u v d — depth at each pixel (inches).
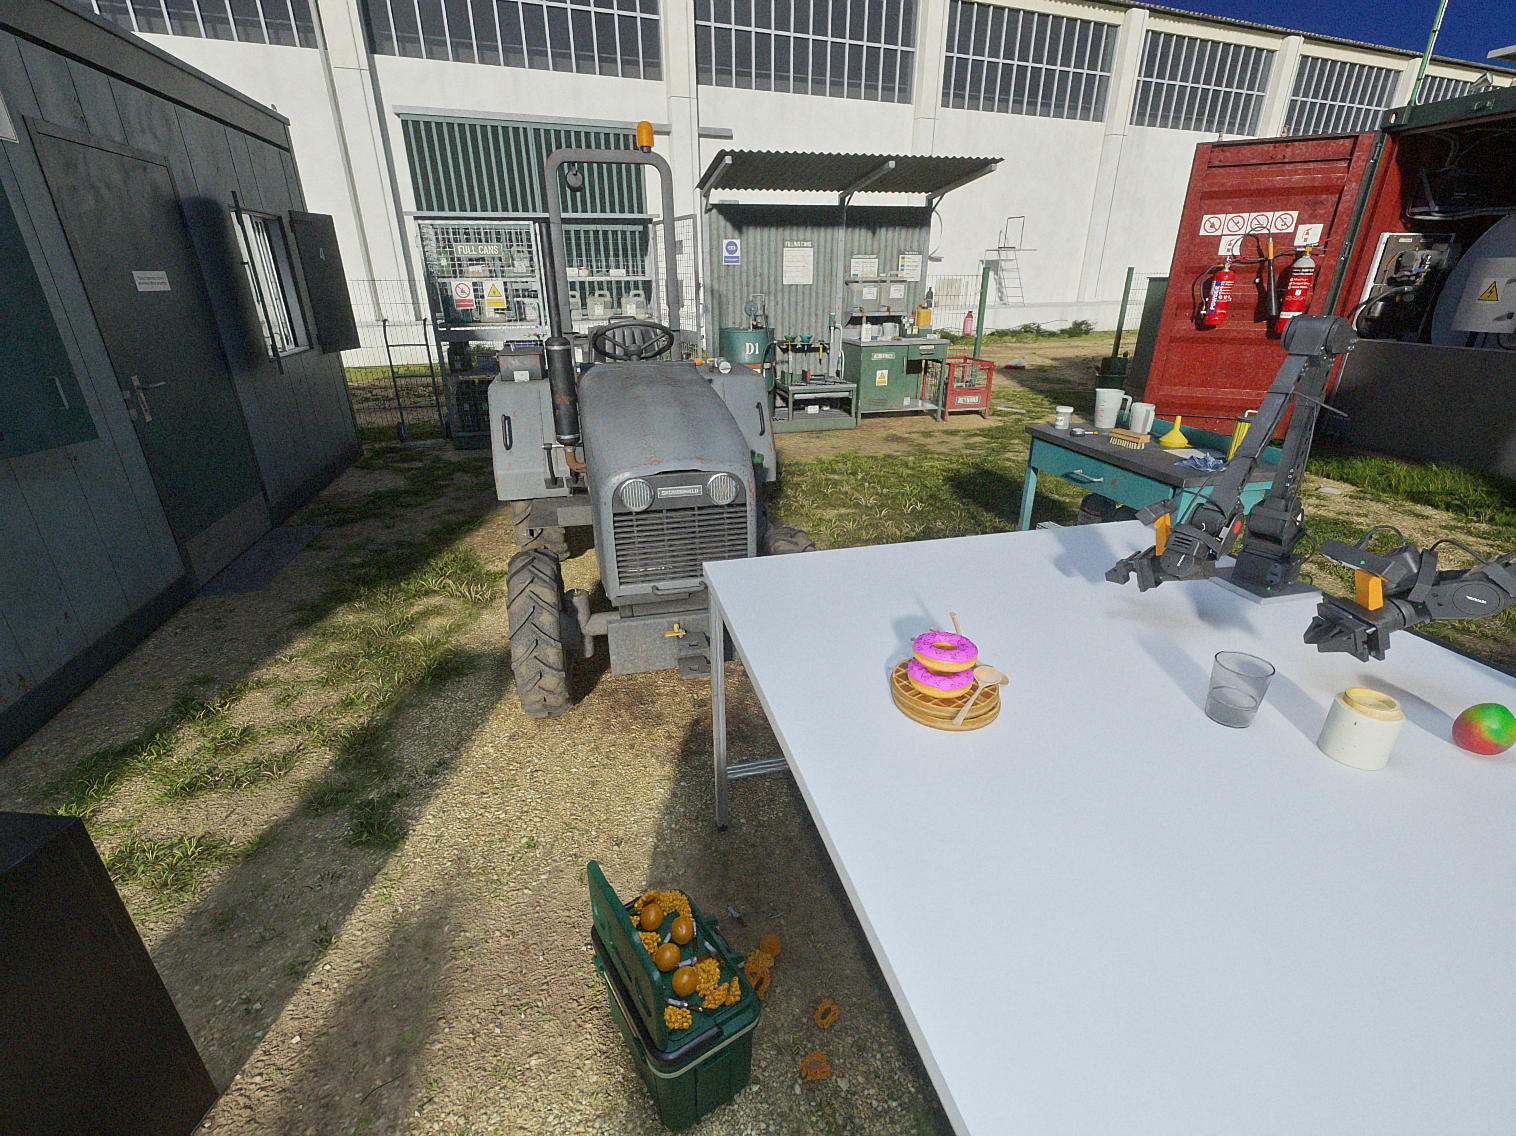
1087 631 55.11
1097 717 44.47
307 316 214.38
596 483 75.84
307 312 214.70
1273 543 59.69
